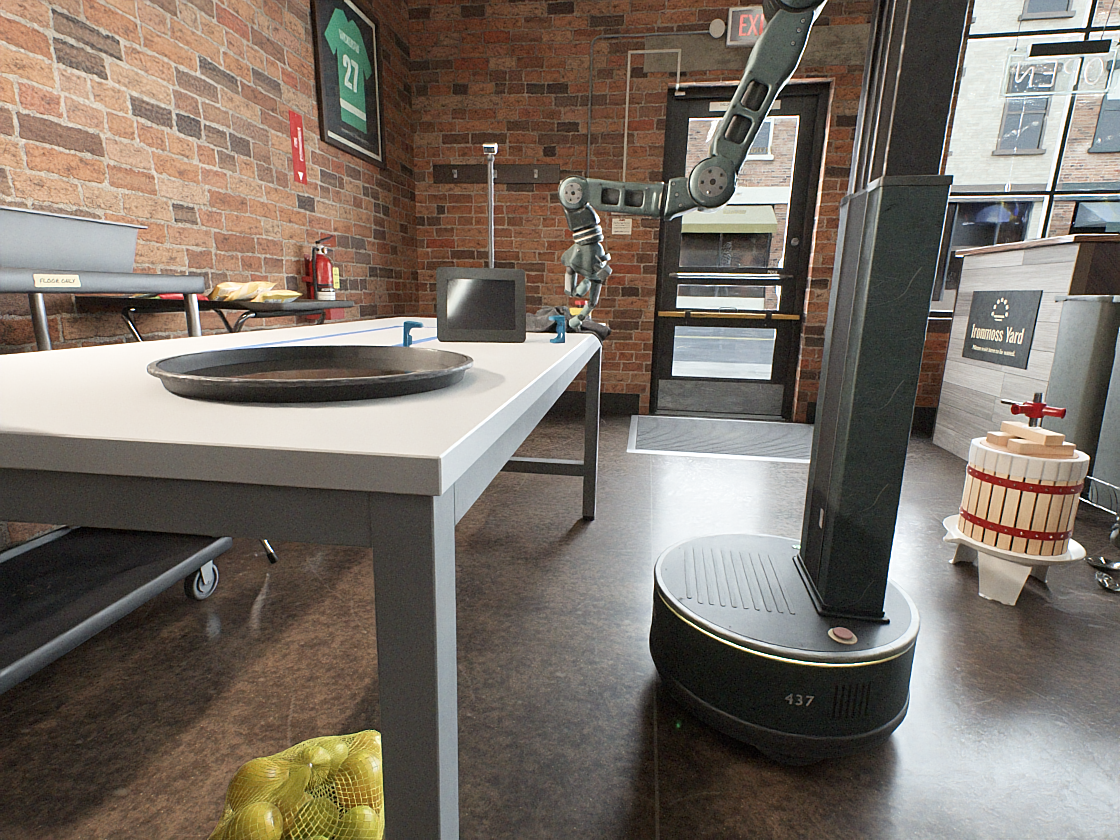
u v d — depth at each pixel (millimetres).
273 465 414
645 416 4092
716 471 2881
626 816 983
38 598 1338
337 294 3123
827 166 3678
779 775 1075
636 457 3091
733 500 2482
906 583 1803
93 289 1194
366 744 958
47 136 1626
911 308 1011
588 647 1437
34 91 1590
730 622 1110
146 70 1920
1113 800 1055
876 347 1033
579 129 3835
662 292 4074
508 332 1241
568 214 1161
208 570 1616
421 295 4221
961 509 1825
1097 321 2220
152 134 1950
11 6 1533
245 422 480
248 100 2389
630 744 1136
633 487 2615
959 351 3309
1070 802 1046
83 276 1172
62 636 1166
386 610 438
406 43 3827
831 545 1124
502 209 4012
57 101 1649
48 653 1140
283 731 1153
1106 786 1084
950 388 3381
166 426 462
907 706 1141
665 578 1272
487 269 1240
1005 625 1591
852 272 1096
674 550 1411
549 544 2009
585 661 1383
